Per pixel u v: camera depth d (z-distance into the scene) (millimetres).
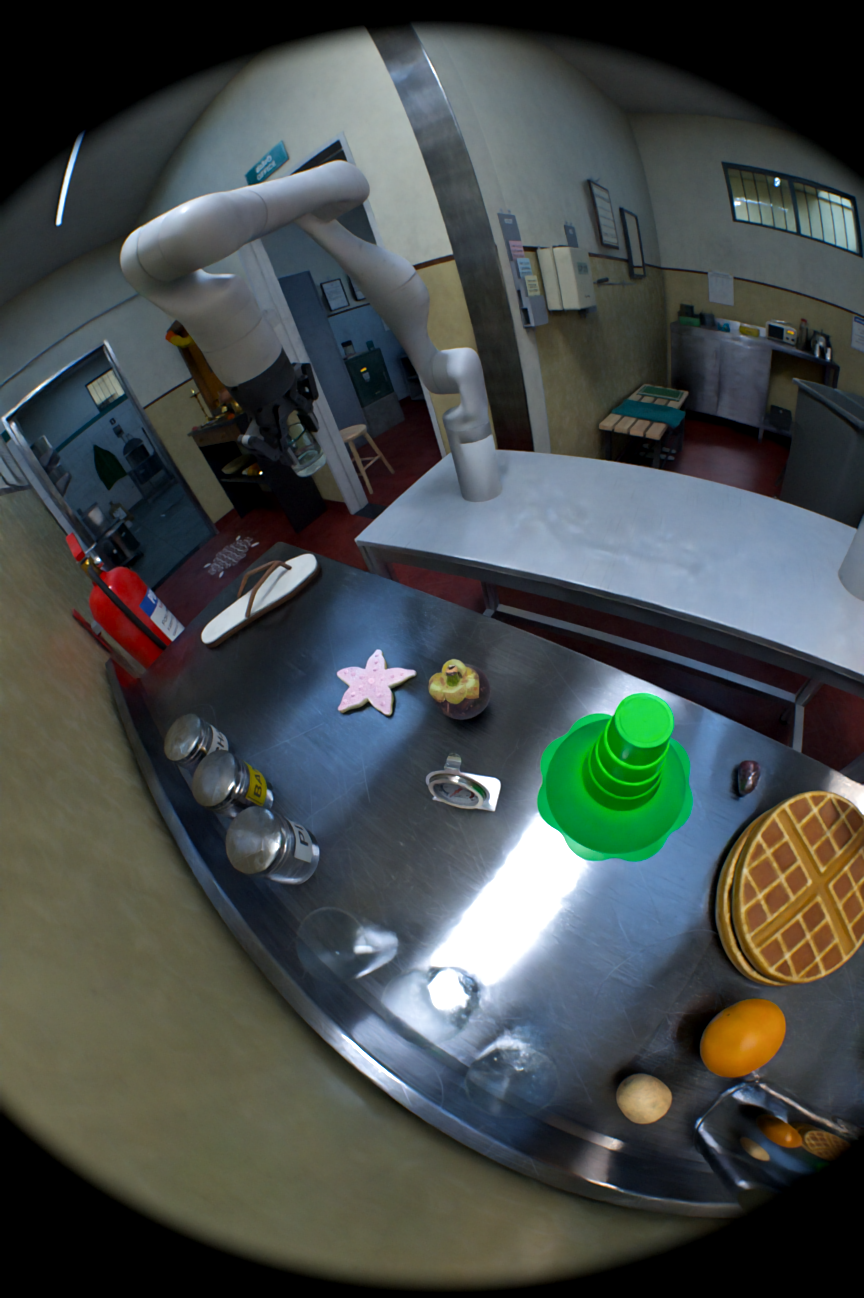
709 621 500
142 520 4628
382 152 502
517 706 416
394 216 751
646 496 706
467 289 913
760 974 174
